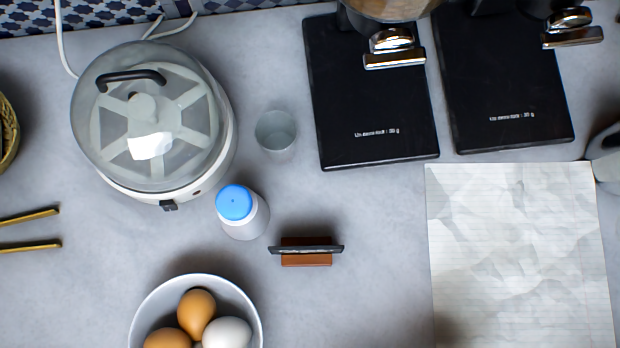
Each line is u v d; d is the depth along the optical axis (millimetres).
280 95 755
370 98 734
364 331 686
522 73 741
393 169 731
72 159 736
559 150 736
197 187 675
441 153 736
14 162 736
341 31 755
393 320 689
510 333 684
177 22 779
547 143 722
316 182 728
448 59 746
